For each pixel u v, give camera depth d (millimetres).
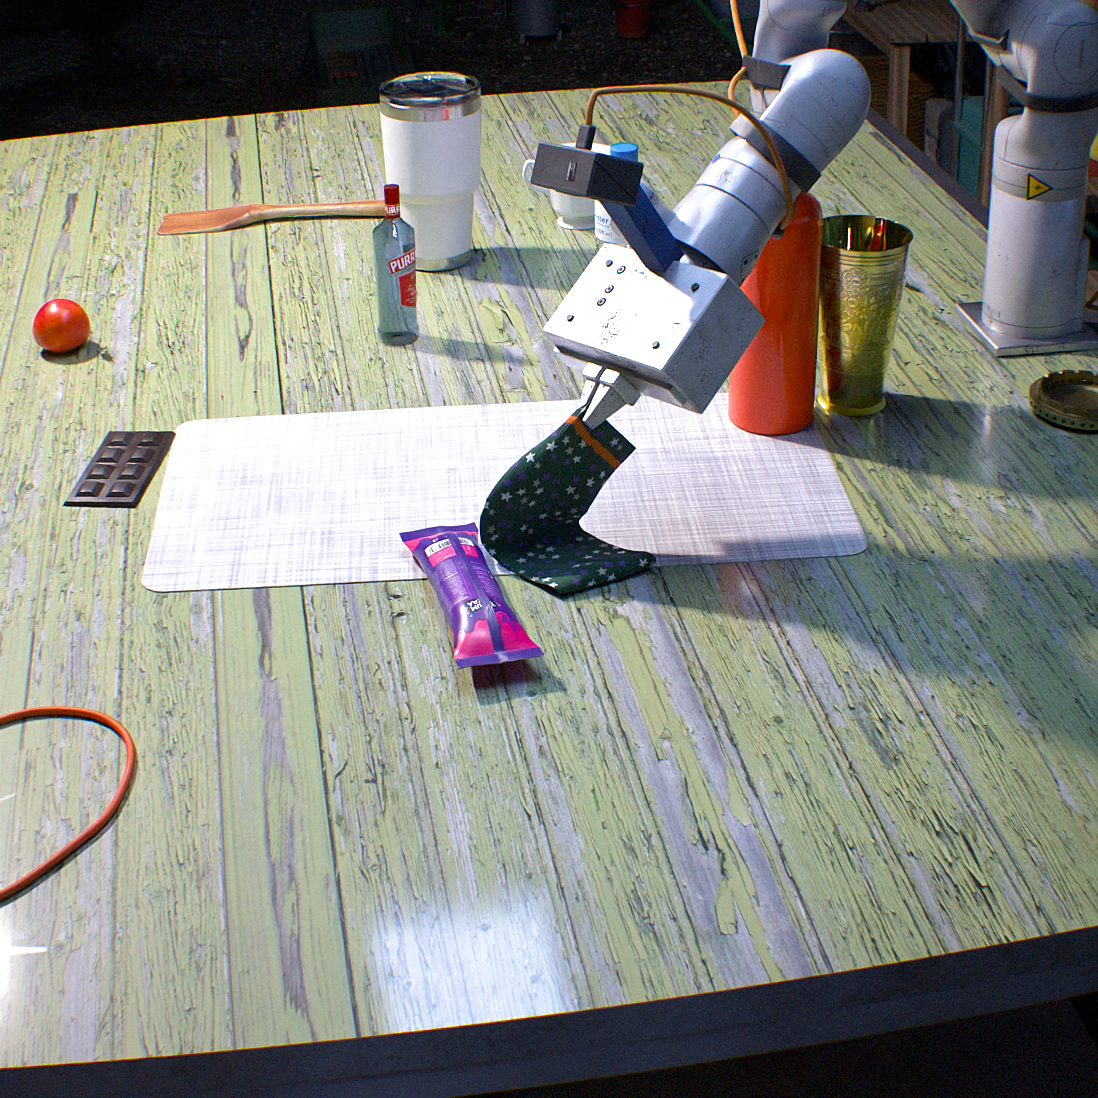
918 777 1168
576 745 1208
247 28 6451
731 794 1159
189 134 2403
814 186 2164
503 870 1098
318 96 5220
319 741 1215
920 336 1776
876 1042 1820
